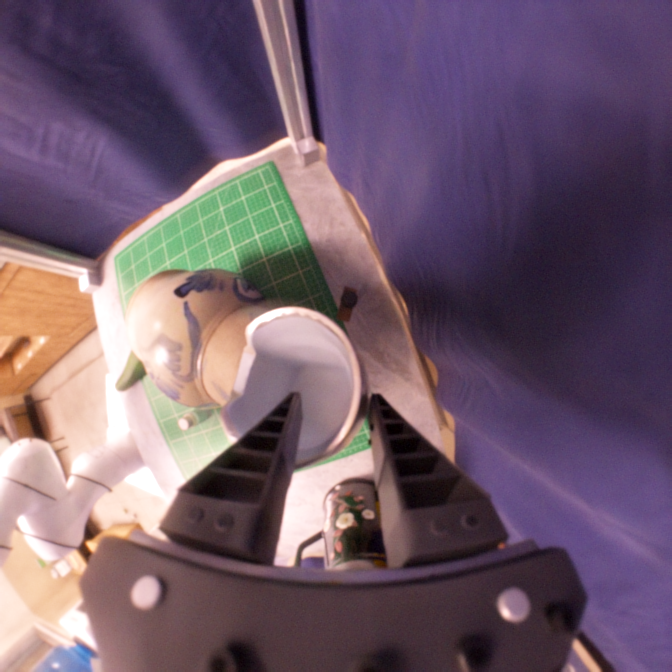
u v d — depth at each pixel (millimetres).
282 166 386
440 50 71
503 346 152
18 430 1137
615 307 60
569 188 62
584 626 71
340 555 225
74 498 257
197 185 1293
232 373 180
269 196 385
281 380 162
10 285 499
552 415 130
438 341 279
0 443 806
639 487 55
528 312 117
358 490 347
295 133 329
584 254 69
